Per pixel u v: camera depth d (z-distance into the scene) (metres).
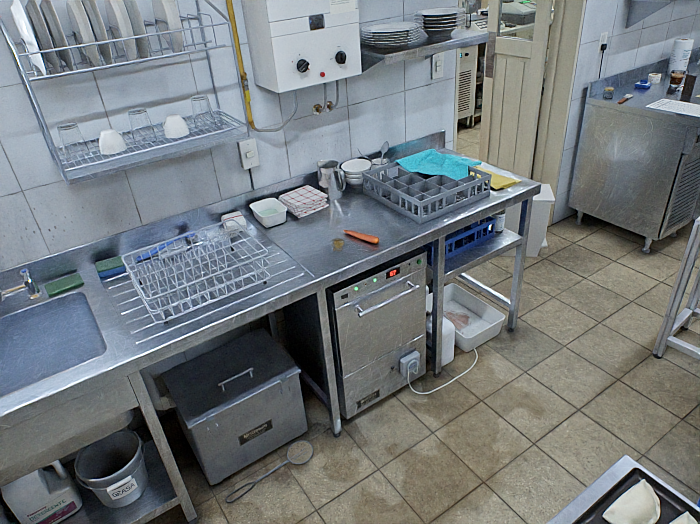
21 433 1.447
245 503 2.055
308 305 2.207
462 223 2.122
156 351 1.550
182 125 1.730
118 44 1.619
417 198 2.158
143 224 2.027
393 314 2.190
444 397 2.446
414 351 2.388
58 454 1.592
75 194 1.843
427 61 2.487
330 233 2.072
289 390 2.104
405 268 2.112
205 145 1.757
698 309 2.644
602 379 2.475
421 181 2.267
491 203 2.191
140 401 1.623
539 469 2.095
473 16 5.379
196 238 2.087
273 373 2.095
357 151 2.472
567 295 3.036
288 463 2.198
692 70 3.627
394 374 2.374
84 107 1.746
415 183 2.254
